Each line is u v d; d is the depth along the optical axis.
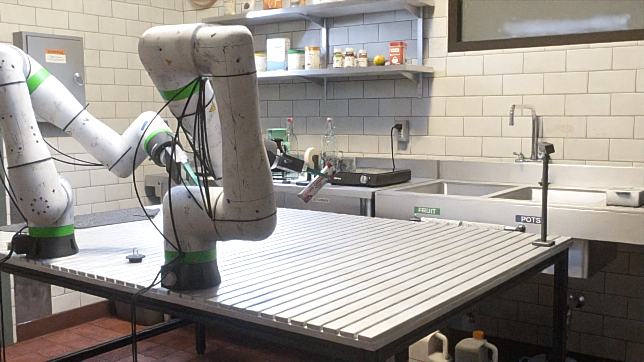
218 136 1.785
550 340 3.278
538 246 2.213
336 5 3.482
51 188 1.907
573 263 2.560
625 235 2.384
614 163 3.039
